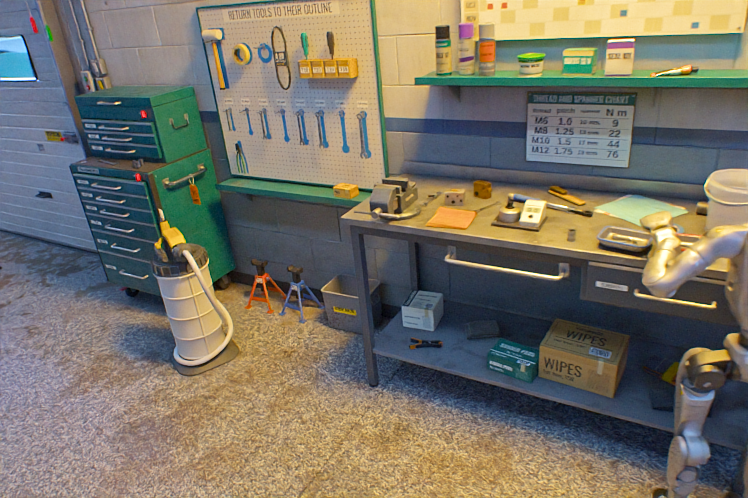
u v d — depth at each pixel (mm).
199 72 3165
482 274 2796
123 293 3802
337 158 2910
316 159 2982
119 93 3179
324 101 2801
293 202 3228
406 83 2564
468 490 2107
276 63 2792
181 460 2375
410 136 2669
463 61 2263
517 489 2090
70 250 4570
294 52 2766
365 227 2304
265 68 2896
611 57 1967
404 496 2109
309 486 2192
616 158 2239
